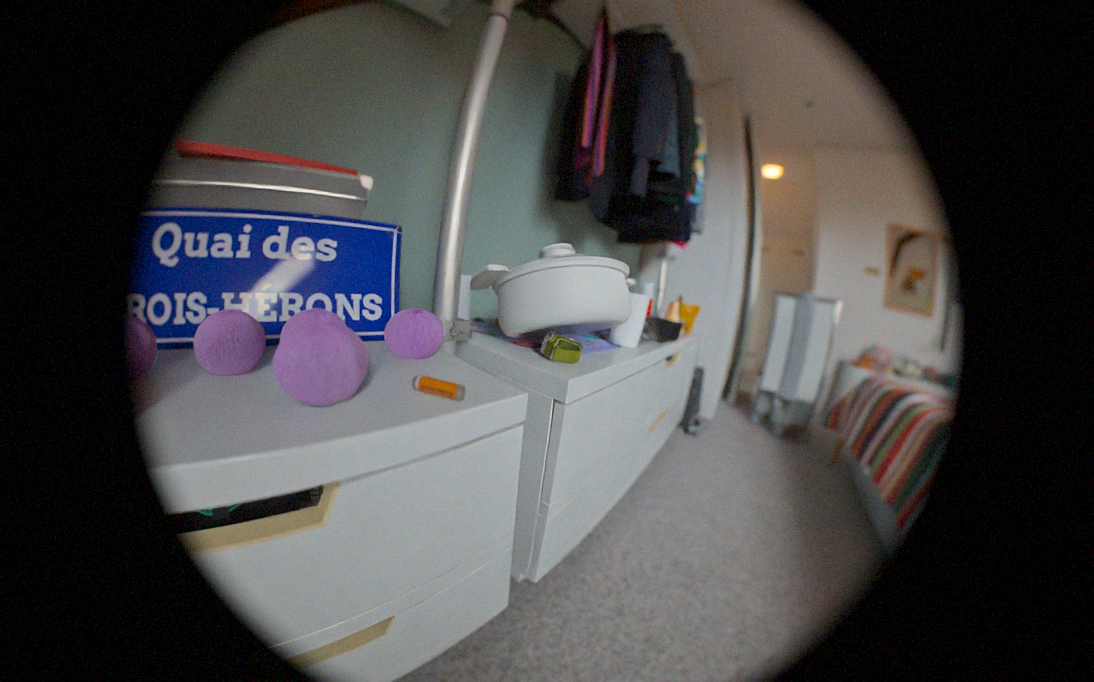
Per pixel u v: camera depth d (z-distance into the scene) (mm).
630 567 503
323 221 299
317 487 197
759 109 1259
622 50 662
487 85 359
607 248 1381
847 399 761
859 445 549
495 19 319
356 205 334
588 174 694
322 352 143
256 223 227
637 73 606
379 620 144
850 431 642
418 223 630
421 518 178
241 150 179
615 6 605
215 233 184
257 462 87
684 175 732
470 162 382
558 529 379
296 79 290
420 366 285
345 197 316
